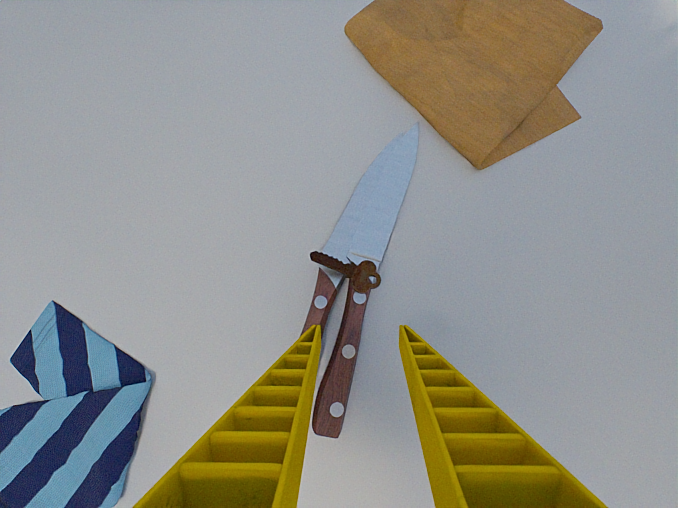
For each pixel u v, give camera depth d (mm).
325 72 310
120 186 310
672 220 243
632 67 273
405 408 238
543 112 273
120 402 250
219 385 258
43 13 375
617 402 222
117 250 296
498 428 121
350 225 267
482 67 278
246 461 113
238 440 111
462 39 296
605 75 275
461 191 268
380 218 264
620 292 237
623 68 274
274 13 333
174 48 339
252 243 281
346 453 236
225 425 119
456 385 146
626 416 220
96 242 300
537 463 105
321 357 253
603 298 238
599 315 235
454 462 111
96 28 359
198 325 271
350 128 293
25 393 277
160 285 283
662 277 236
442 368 157
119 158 318
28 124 341
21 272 303
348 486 231
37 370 277
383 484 229
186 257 286
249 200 290
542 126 270
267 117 307
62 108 340
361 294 244
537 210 257
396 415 238
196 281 280
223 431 112
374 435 236
